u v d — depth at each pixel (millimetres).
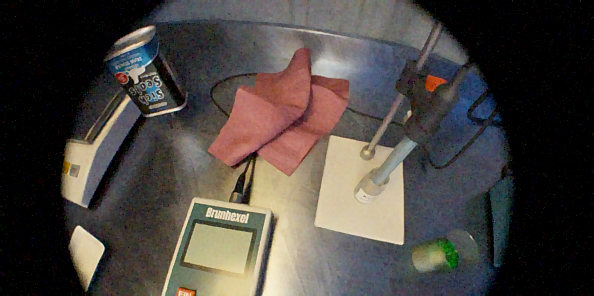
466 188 267
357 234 231
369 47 329
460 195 262
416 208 254
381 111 326
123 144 294
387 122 211
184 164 278
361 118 318
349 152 277
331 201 246
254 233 202
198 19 365
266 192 261
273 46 369
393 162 172
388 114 203
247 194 260
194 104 329
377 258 227
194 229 203
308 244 234
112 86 270
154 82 233
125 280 211
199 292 178
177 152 287
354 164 269
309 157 285
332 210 241
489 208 254
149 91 243
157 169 275
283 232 239
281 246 233
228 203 216
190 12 353
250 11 340
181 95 273
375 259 227
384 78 365
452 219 247
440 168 230
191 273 185
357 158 273
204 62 381
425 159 287
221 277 184
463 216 249
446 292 209
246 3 327
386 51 327
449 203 257
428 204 256
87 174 232
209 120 313
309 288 214
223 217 209
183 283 181
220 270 187
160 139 297
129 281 211
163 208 250
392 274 220
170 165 277
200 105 328
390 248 232
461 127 318
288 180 269
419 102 138
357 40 323
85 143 234
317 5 310
